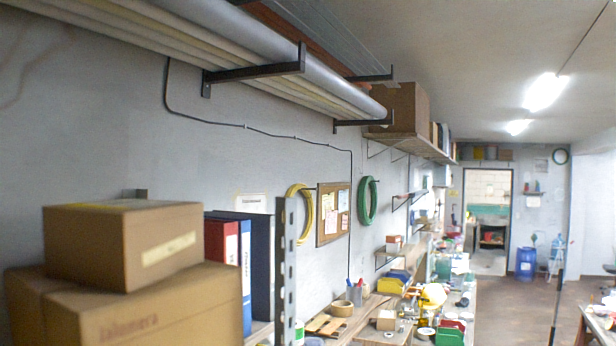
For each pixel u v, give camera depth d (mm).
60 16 494
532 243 6589
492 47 1835
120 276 374
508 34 1629
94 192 628
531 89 2639
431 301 2969
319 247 1597
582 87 2404
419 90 2133
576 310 4655
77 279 388
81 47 579
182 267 487
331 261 1730
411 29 1693
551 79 2305
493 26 1558
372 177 2172
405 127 2072
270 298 836
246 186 1091
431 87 2848
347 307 1545
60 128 557
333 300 1773
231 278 512
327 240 1647
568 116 3602
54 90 540
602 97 2616
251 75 836
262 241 840
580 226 6109
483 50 1897
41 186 529
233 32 633
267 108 1181
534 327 4222
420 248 4393
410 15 1531
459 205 7156
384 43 1915
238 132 1045
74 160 586
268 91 1115
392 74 1591
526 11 1356
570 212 6187
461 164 7131
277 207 571
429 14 1504
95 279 381
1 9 434
